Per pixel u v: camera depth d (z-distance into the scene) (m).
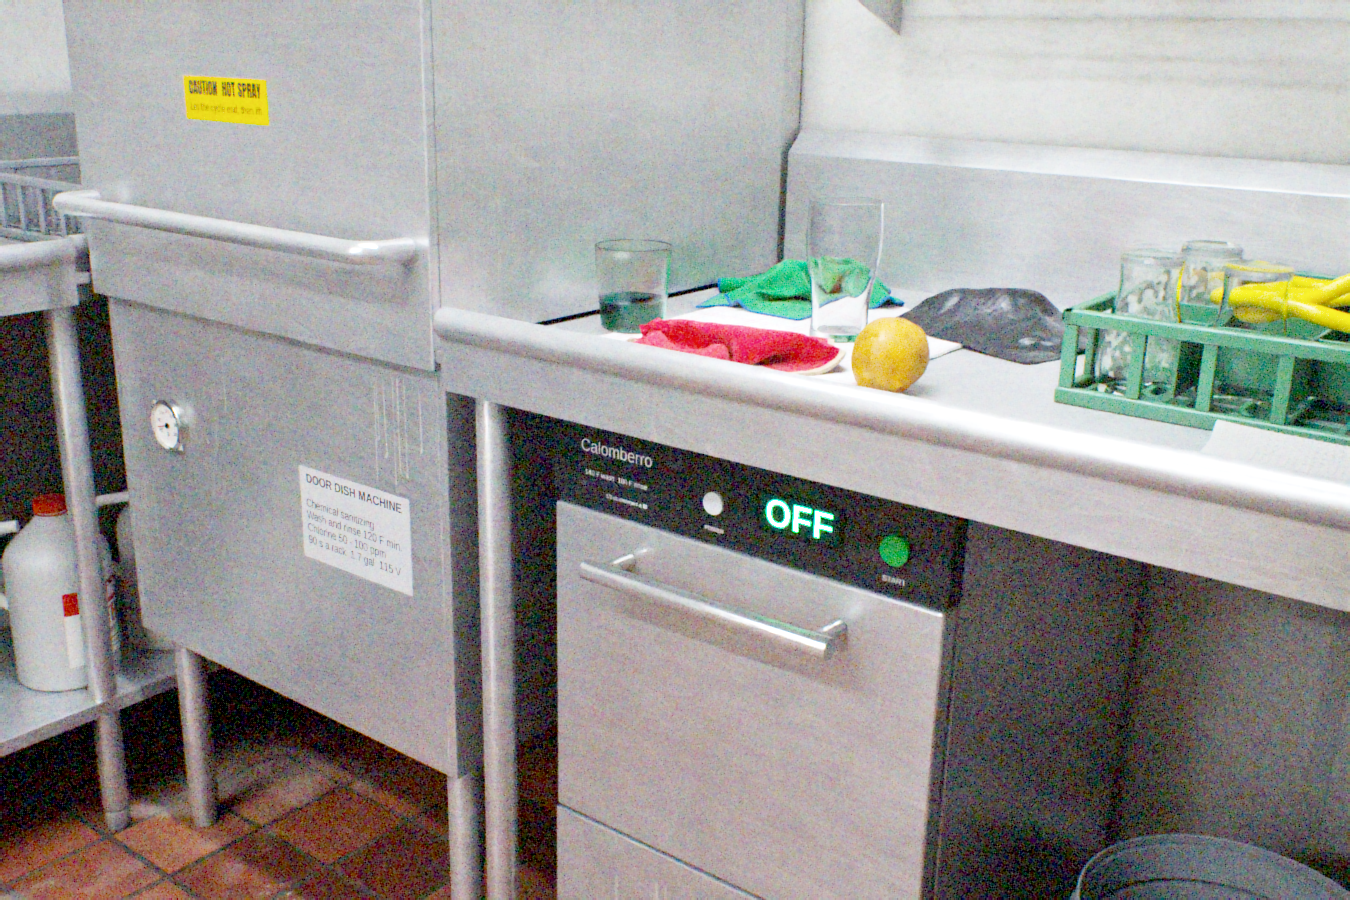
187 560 1.863
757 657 1.356
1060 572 1.430
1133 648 1.775
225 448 1.742
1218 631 1.699
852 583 1.275
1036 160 1.677
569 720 1.553
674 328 1.376
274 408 1.655
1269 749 1.692
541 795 2.189
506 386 1.358
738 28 1.741
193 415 1.772
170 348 1.770
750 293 1.635
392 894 1.931
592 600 1.485
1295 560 0.917
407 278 1.423
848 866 1.343
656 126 1.647
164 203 1.672
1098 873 1.427
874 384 1.256
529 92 1.463
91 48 1.695
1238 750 1.717
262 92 1.503
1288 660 1.653
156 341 1.787
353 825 2.097
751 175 1.830
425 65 1.340
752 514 1.319
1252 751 1.706
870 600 1.255
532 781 2.229
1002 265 1.721
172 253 1.686
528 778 2.238
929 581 1.211
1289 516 0.907
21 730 1.916
